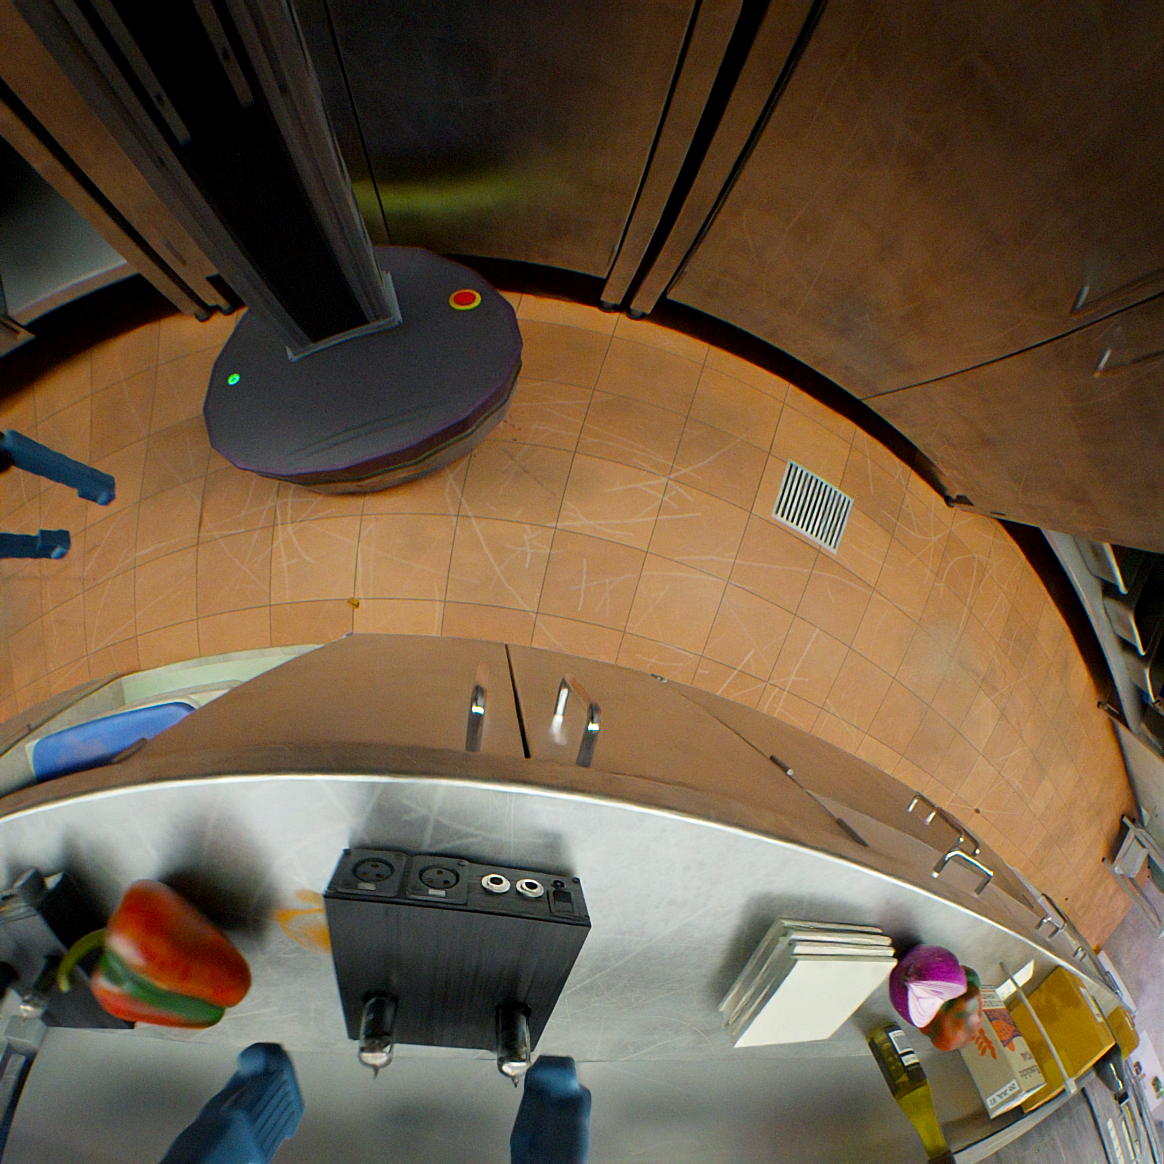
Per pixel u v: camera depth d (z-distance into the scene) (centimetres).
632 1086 36.9
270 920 21.6
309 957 24.4
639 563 61.3
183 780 14.3
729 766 34.7
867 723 87.9
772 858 21.4
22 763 31.6
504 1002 23.1
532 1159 10.7
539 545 58.0
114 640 47.5
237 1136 11.4
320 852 18.8
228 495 31.4
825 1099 39.9
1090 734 57.4
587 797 18.2
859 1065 44.2
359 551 53.7
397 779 16.6
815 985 25.3
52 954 15.4
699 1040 36.9
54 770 35.4
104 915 18.7
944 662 66.2
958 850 32.6
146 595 42.8
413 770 16.7
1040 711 64.0
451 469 41.5
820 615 65.9
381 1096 31.9
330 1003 28.1
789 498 42.0
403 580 61.0
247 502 35.2
